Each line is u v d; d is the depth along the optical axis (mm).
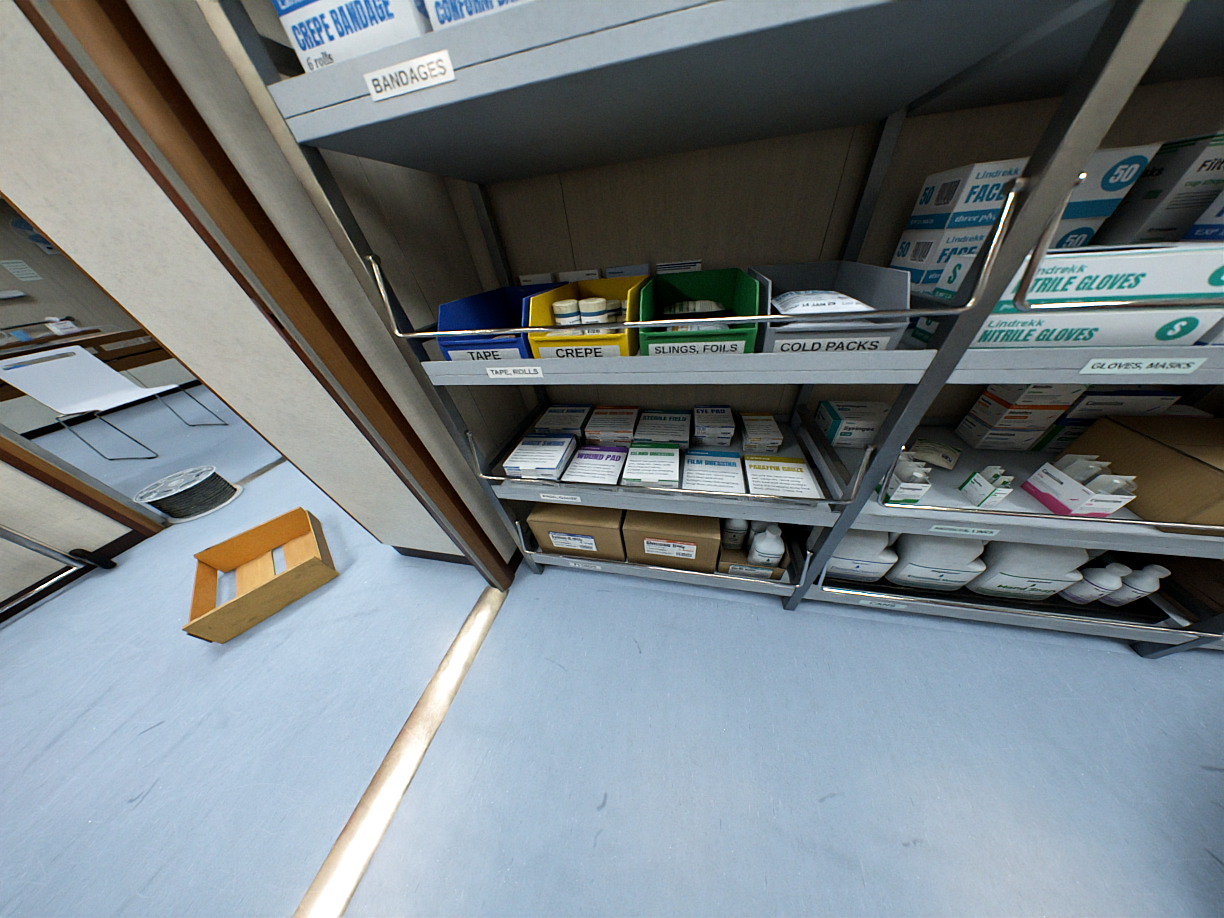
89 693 889
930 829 569
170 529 1492
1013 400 695
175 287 548
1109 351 357
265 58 338
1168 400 628
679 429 890
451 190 739
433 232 706
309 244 477
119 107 307
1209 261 319
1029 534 562
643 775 664
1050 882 508
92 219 487
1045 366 380
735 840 580
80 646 1016
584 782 663
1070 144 263
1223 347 334
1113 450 619
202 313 578
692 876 550
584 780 665
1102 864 517
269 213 428
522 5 270
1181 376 359
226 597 1135
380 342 598
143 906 561
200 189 361
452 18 307
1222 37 326
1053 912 485
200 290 542
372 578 1153
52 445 2561
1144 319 359
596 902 535
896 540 823
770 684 779
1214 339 361
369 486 904
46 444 2594
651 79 319
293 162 385
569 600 1015
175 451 2230
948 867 532
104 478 1987
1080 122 254
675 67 301
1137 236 417
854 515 612
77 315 3350
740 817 603
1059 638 801
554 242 773
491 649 908
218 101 373
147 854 617
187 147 344
